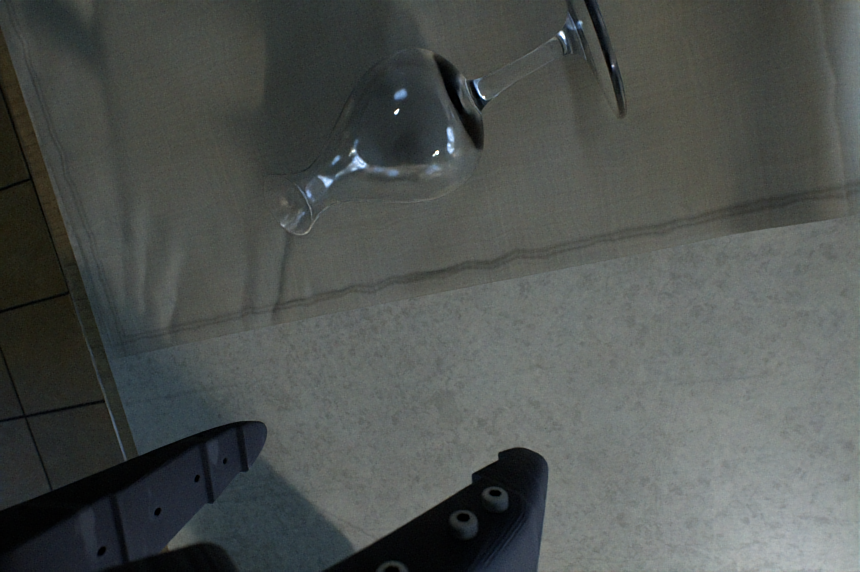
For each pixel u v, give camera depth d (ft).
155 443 0.746
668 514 0.587
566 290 0.568
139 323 0.710
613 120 0.523
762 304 0.524
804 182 0.461
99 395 3.928
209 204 0.651
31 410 4.125
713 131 0.501
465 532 0.190
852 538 0.545
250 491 0.721
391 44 0.561
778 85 0.457
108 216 0.690
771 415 0.541
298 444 0.688
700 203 0.518
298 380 0.670
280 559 0.731
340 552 0.704
